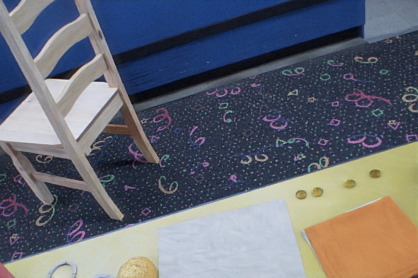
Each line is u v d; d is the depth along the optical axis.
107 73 1.901
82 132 1.788
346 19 2.442
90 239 0.975
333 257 0.798
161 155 2.280
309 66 2.497
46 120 1.910
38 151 1.891
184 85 2.630
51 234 2.090
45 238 2.081
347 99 2.235
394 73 2.288
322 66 2.470
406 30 2.518
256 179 2.016
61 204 2.213
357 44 2.536
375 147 1.976
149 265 0.858
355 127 2.089
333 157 1.995
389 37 2.509
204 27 2.328
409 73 2.261
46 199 2.198
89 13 1.690
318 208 0.887
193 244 0.899
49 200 2.219
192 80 2.617
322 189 0.910
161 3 2.216
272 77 2.507
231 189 2.011
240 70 2.625
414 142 0.942
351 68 2.398
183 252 0.892
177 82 2.609
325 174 0.941
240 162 2.112
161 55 2.411
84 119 1.842
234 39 2.418
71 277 0.911
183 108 2.506
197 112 2.451
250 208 0.927
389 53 2.412
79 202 2.191
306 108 2.261
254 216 0.910
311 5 2.340
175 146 2.302
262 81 2.503
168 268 0.874
